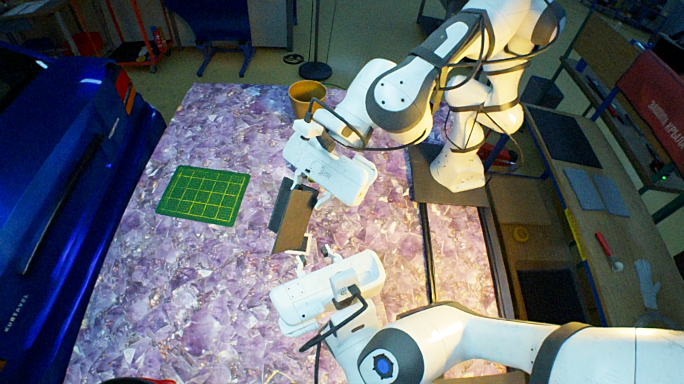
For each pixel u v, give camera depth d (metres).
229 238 0.910
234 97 1.303
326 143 0.540
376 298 0.849
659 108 1.024
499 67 0.704
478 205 1.047
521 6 0.460
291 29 2.964
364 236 0.964
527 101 2.760
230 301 0.798
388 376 0.331
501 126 0.811
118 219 1.056
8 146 0.735
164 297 0.775
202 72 2.823
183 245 0.876
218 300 0.795
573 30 5.373
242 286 0.828
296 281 0.497
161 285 0.794
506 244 1.745
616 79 1.581
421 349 0.327
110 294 0.751
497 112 0.789
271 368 0.708
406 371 0.319
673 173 1.415
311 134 0.480
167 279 0.807
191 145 1.115
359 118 0.552
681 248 2.157
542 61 3.953
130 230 0.879
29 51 1.036
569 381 0.190
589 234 1.089
